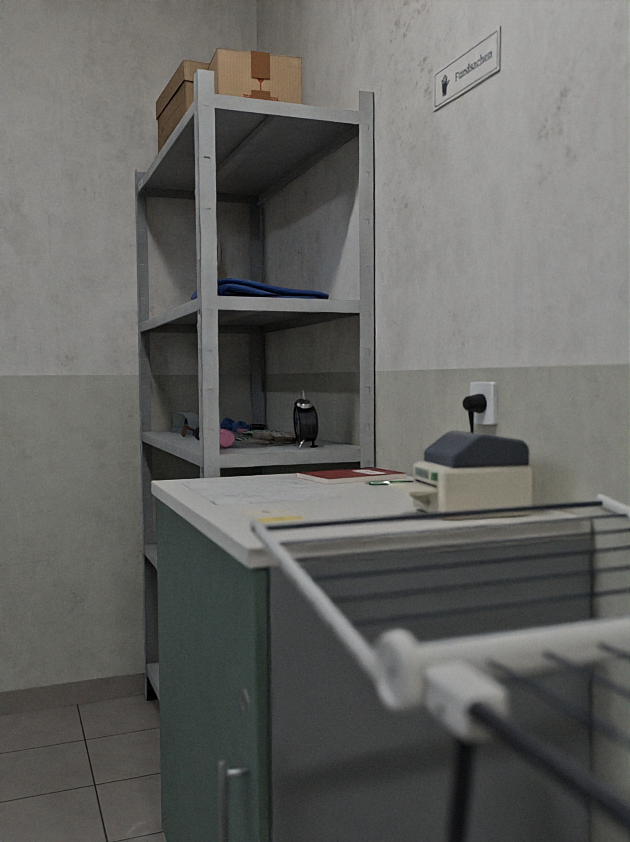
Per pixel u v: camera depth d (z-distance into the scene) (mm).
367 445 2079
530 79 1444
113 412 2835
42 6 2690
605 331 1280
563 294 1374
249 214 2975
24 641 2767
